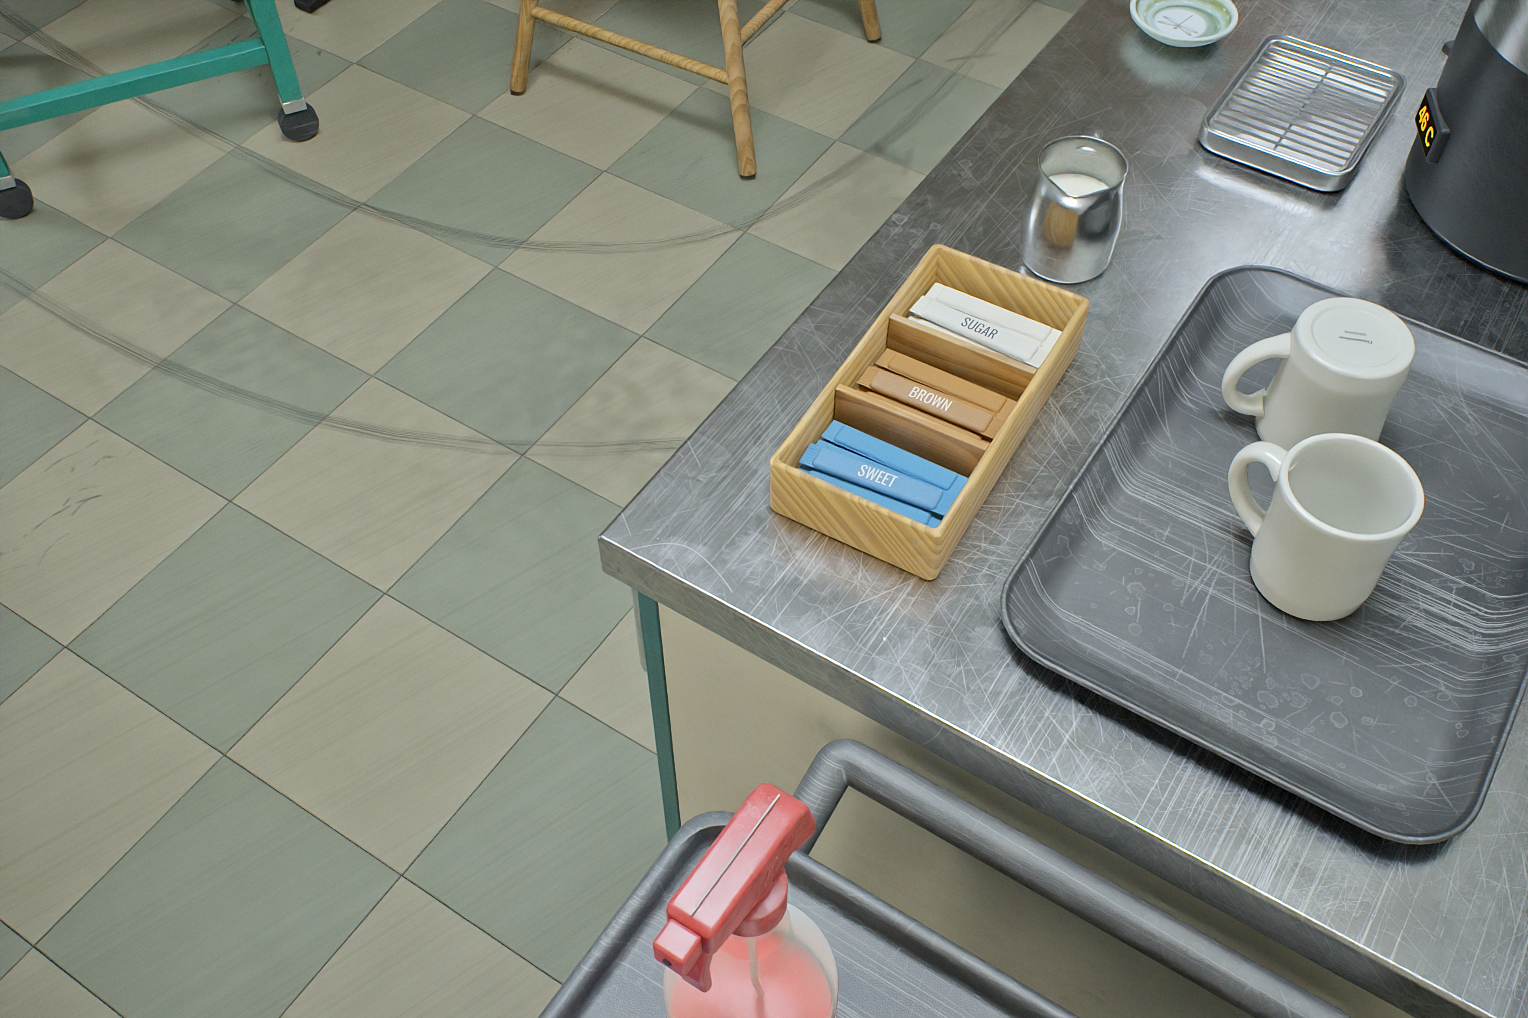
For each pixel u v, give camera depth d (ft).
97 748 6.193
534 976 5.569
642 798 6.041
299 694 6.360
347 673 6.427
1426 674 2.937
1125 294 3.653
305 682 6.398
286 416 7.391
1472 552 3.130
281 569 6.785
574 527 6.938
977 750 2.867
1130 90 4.188
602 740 6.213
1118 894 2.800
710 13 9.654
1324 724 2.865
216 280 8.030
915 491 3.105
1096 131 3.629
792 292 7.960
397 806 6.020
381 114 8.969
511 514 6.988
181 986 5.547
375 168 8.640
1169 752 2.838
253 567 6.793
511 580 6.743
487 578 6.751
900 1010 2.785
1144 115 4.114
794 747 3.397
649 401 7.451
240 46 8.236
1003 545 3.157
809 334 3.565
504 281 8.019
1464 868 2.685
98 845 5.913
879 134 8.835
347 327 7.795
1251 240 3.780
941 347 3.357
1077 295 3.412
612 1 9.747
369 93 9.105
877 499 3.117
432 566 6.795
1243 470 3.024
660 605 3.291
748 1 9.742
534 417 7.383
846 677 2.965
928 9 9.678
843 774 2.992
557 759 6.156
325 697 6.350
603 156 8.711
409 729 6.249
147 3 9.739
